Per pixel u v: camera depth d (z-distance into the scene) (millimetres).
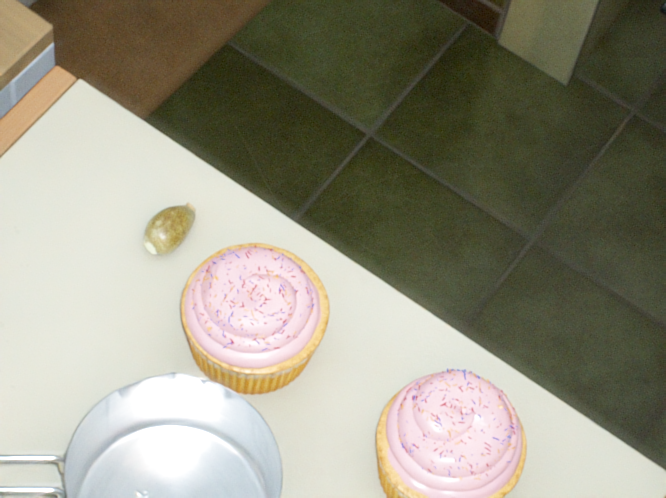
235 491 777
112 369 799
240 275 767
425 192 1913
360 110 1953
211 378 798
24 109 857
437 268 1872
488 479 748
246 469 782
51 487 720
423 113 1959
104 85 1921
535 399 813
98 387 795
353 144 1932
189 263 828
